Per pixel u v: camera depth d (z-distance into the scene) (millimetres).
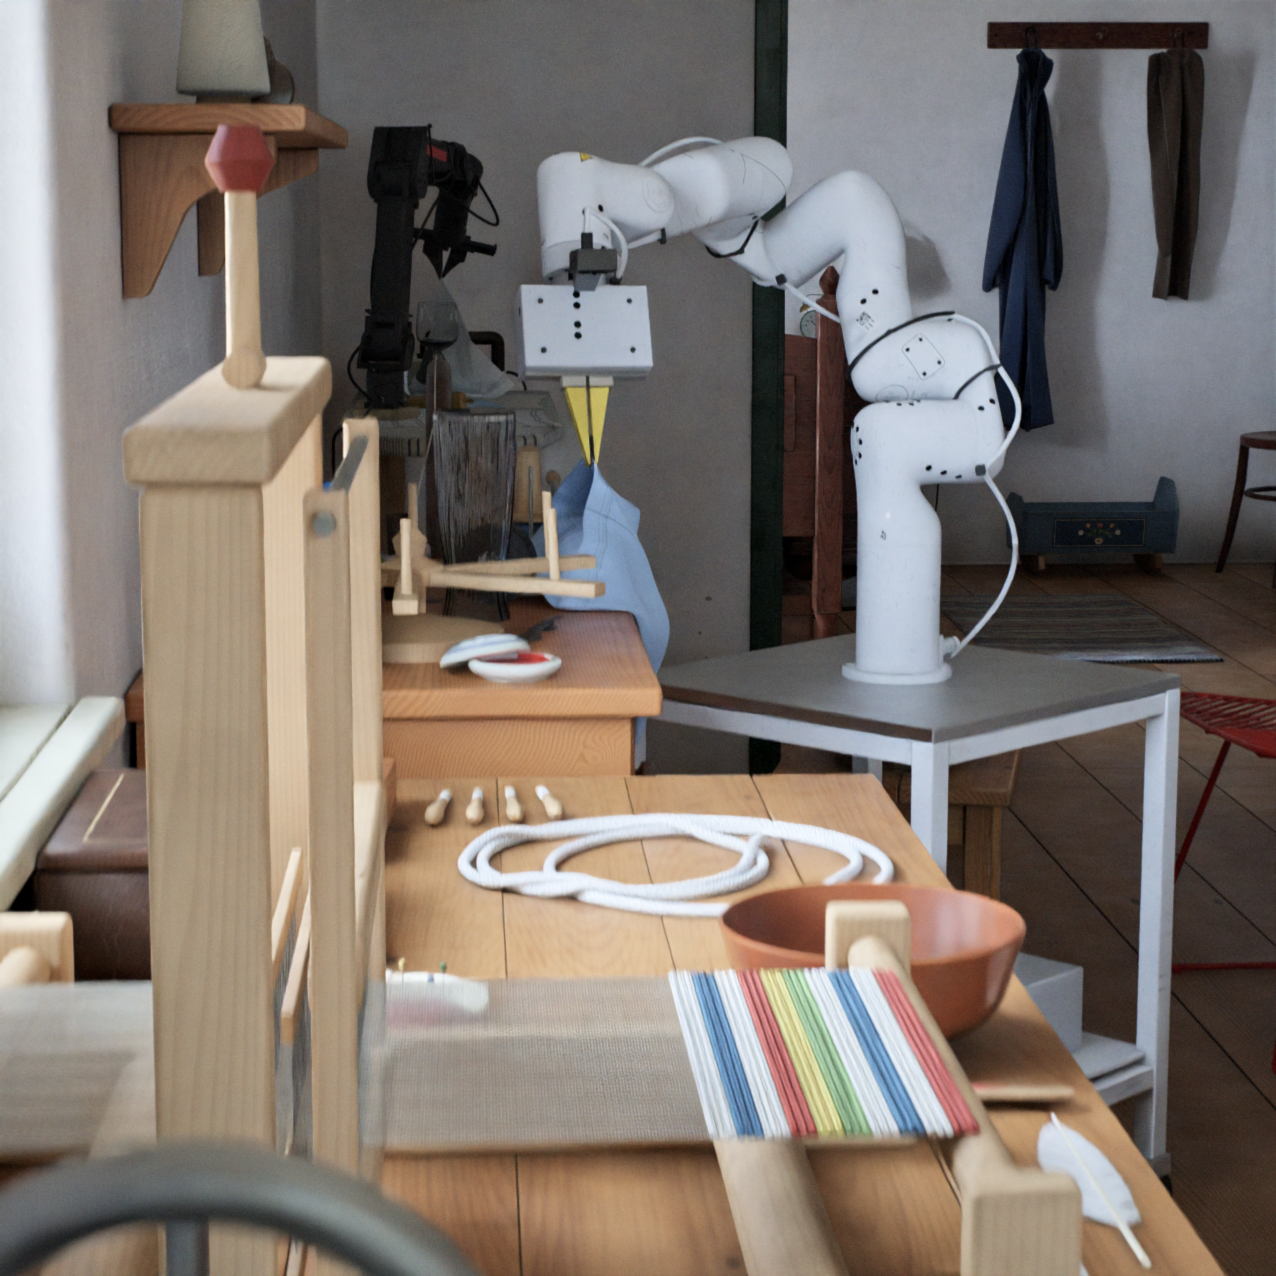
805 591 7319
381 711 1289
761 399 5489
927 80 8886
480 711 2292
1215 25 8914
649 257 5447
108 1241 1087
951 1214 1274
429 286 5430
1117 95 8931
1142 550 8816
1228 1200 3348
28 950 1317
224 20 2280
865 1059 1142
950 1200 1291
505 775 2317
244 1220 567
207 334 3055
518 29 5361
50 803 1678
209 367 3075
